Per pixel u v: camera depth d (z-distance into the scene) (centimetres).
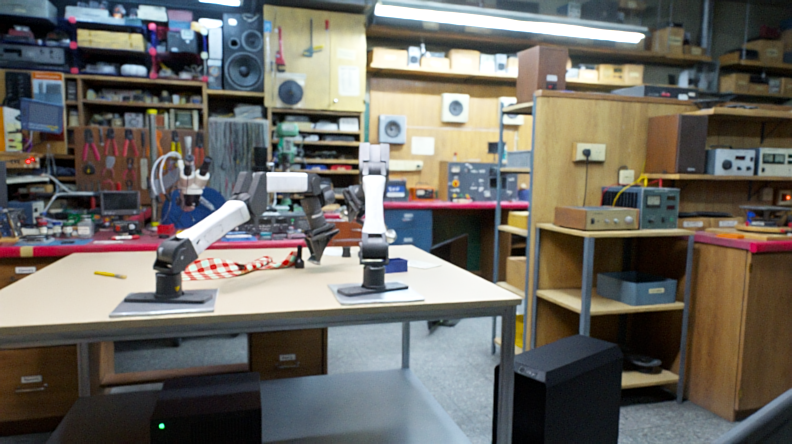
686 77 559.9
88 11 392.4
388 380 229.9
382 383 226.6
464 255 440.2
